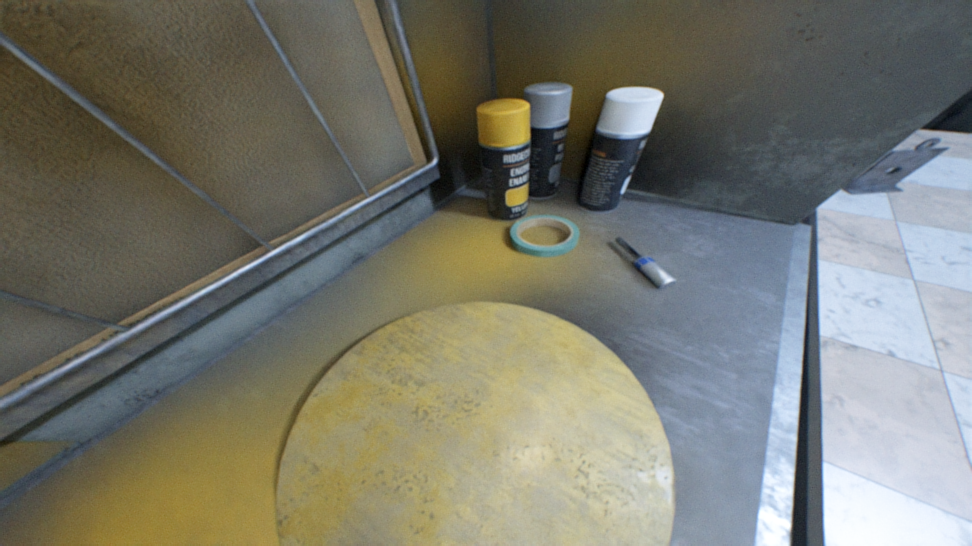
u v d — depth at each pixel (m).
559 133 0.412
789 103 0.324
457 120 0.453
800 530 0.324
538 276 0.388
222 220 0.255
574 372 0.260
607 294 0.359
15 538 0.229
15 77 0.151
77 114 0.172
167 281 0.246
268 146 0.255
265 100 0.237
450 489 0.206
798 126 0.336
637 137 0.359
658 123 0.402
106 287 0.218
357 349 0.291
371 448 0.228
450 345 0.287
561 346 0.279
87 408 0.264
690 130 0.391
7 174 0.163
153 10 0.174
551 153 0.437
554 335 0.288
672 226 0.443
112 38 0.168
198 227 0.244
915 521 0.293
